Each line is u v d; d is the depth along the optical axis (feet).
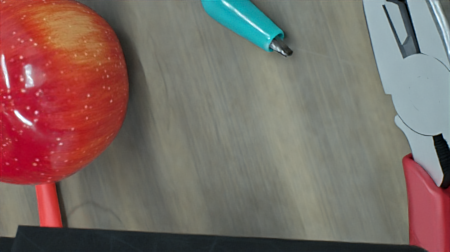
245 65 1.486
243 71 1.490
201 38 1.542
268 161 1.482
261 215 1.509
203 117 1.566
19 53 1.511
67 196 1.852
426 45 1.205
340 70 1.363
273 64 1.447
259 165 1.496
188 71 1.574
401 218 1.328
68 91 1.520
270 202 1.492
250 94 1.487
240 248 0.477
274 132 1.465
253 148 1.500
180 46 1.578
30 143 1.534
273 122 1.464
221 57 1.518
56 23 1.549
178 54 1.584
